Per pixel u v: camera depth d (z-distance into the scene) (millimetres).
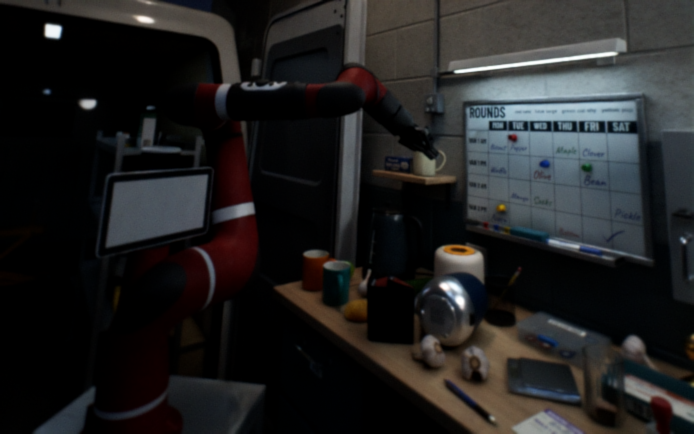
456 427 687
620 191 997
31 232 3350
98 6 2093
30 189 4473
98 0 2096
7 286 3332
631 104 1004
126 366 808
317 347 1069
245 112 935
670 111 952
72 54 3172
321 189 1597
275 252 1826
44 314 2873
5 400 1982
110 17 2113
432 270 1436
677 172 862
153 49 2843
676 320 893
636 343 866
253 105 928
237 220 1024
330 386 1006
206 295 874
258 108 929
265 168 2009
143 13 2222
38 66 3951
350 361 961
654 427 629
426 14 1628
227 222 1017
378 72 1817
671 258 851
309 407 1062
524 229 1136
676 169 864
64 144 4691
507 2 1342
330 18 1736
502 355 896
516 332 1003
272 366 1719
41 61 3607
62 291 3271
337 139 1570
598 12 1108
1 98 4390
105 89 5004
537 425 679
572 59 1149
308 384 1078
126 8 2172
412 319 936
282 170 1876
